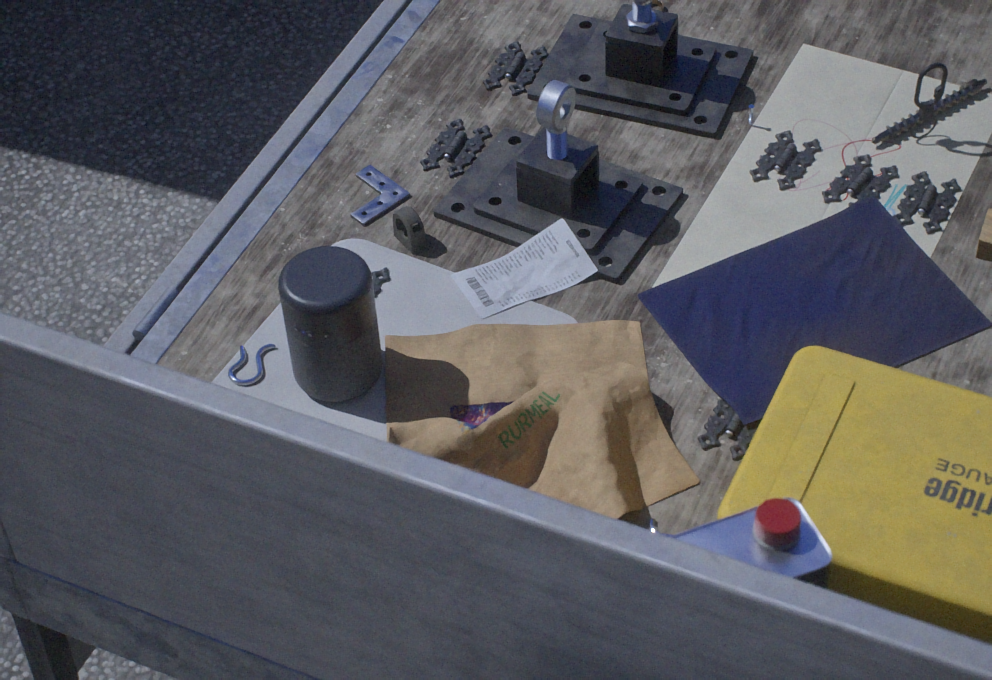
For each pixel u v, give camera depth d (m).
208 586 1.495
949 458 1.496
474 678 1.415
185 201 2.802
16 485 1.518
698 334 1.758
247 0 3.124
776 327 1.758
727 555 1.355
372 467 1.282
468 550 1.300
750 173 1.900
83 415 1.398
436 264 1.836
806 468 1.492
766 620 1.208
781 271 1.807
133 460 1.411
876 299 1.778
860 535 1.449
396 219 1.844
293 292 1.636
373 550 1.353
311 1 3.114
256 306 1.808
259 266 1.844
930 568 1.426
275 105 2.941
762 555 1.354
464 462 1.624
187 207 2.793
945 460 1.494
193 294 1.822
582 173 1.870
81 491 1.478
